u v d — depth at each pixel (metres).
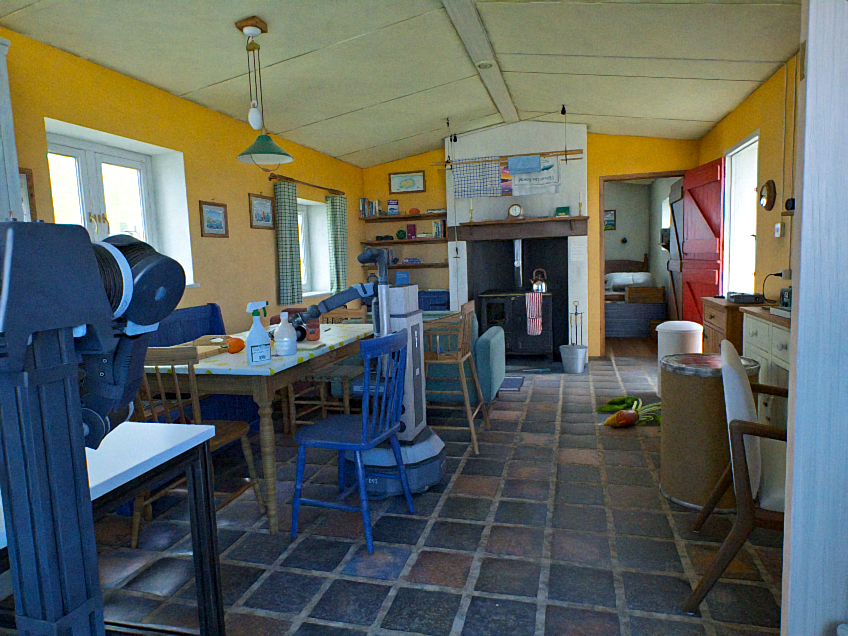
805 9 1.046
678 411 2.528
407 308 2.763
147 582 2.090
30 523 0.609
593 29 3.257
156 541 2.401
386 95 4.363
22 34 2.598
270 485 2.390
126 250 0.727
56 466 0.618
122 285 0.682
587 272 5.810
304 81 3.779
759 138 3.930
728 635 1.684
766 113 3.783
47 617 0.618
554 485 2.828
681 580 1.973
